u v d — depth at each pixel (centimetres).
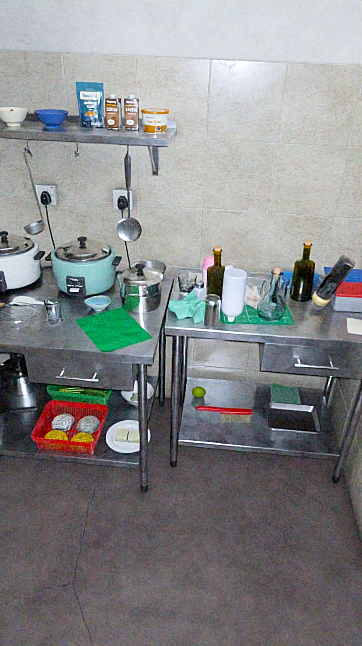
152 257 224.6
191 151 196.8
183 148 196.5
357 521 201.2
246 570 182.9
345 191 199.4
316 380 254.0
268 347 180.3
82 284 194.6
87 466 225.0
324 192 200.5
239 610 169.8
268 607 171.0
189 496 212.1
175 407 204.8
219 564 184.6
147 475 207.3
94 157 202.1
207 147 195.4
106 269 198.8
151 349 170.5
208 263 190.6
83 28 177.4
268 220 209.4
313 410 234.1
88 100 181.0
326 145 190.5
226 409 225.5
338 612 170.4
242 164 197.7
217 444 214.4
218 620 166.6
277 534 197.0
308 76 178.1
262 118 187.5
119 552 187.5
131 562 184.1
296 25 170.4
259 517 203.8
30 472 220.7
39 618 165.1
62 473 220.9
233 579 179.6
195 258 222.7
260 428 223.7
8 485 213.8
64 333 177.8
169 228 215.9
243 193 204.1
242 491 215.5
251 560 186.5
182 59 179.2
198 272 223.1
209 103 186.4
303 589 177.2
